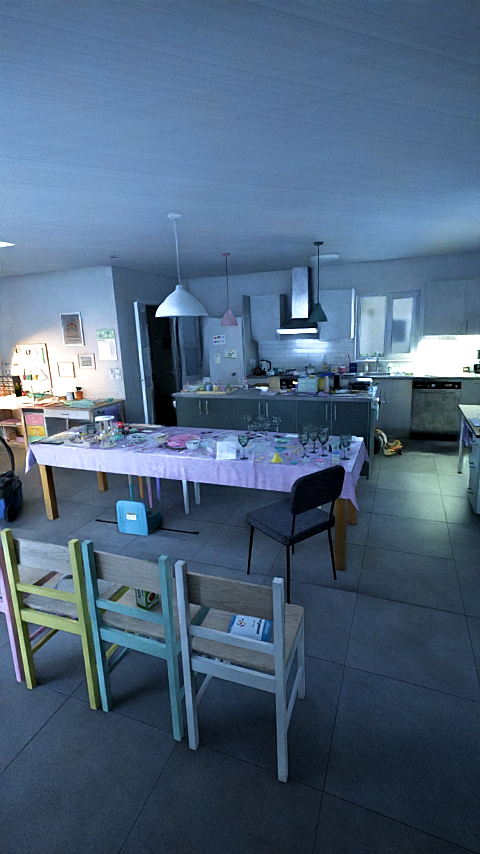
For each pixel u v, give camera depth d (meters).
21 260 4.870
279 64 1.418
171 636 1.642
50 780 1.634
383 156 2.242
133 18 1.190
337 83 1.545
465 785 1.557
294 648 1.682
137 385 6.060
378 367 6.373
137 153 2.064
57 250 4.360
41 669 2.160
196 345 7.276
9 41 1.267
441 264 5.842
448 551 3.070
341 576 2.818
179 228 3.609
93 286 5.592
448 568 2.864
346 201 3.032
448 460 5.010
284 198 2.888
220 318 6.535
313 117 1.784
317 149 2.109
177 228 3.606
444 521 3.520
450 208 3.384
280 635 1.443
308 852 1.382
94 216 3.140
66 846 1.430
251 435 3.601
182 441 3.444
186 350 7.140
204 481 3.085
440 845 1.390
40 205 2.832
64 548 1.799
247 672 1.542
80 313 5.763
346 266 6.302
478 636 2.255
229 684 2.013
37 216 3.091
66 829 1.476
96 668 1.915
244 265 5.948
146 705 1.925
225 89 1.548
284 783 1.581
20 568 2.263
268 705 1.896
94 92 1.537
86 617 1.822
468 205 3.324
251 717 1.843
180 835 1.441
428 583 2.711
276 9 1.178
